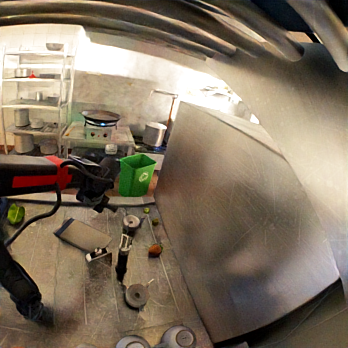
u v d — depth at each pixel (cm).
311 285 16.5
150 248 57.9
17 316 25.2
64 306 33.9
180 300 44.9
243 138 33.5
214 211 41.3
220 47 22.2
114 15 16.3
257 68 19.2
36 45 160.4
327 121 11.4
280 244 23.5
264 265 25.6
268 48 16.9
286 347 13.3
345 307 11.1
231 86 24.4
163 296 45.1
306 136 13.7
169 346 27.9
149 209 78.2
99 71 213.7
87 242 53.5
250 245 29.5
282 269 22.1
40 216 24.8
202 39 20.9
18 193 18.7
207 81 267.2
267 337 25.7
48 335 24.2
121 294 42.6
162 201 74.8
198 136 50.4
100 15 16.0
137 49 211.0
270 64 17.1
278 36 11.1
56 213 61.1
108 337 29.5
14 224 49.0
